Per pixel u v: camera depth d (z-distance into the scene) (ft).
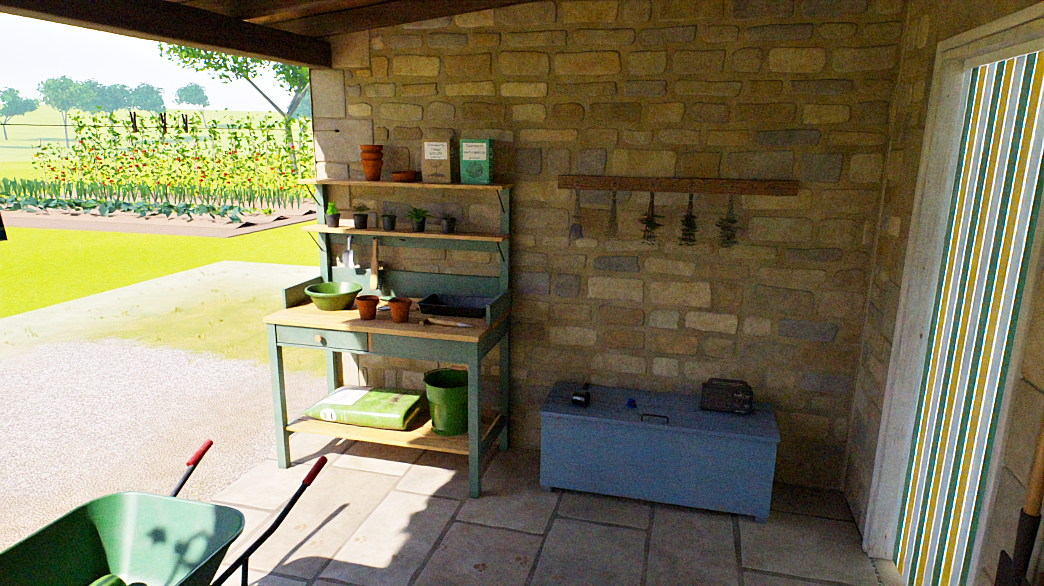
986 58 7.162
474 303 11.737
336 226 11.898
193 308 22.182
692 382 11.407
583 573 8.961
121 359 17.139
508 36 10.864
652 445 10.289
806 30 9.748
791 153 10.177
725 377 11.243
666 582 8.799
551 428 10.663
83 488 10.952
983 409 6.680
